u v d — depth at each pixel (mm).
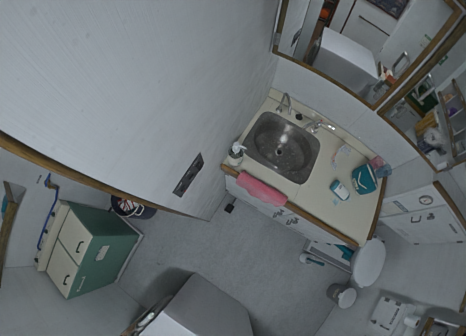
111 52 123
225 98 461
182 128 351
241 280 1440
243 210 1631
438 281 414
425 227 590
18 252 544
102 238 951
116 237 1119
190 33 200
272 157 997
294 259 1483
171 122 304
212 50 273
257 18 320
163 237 1560
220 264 1488
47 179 679
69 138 132
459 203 372
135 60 157
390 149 684
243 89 546
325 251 1399
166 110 270
